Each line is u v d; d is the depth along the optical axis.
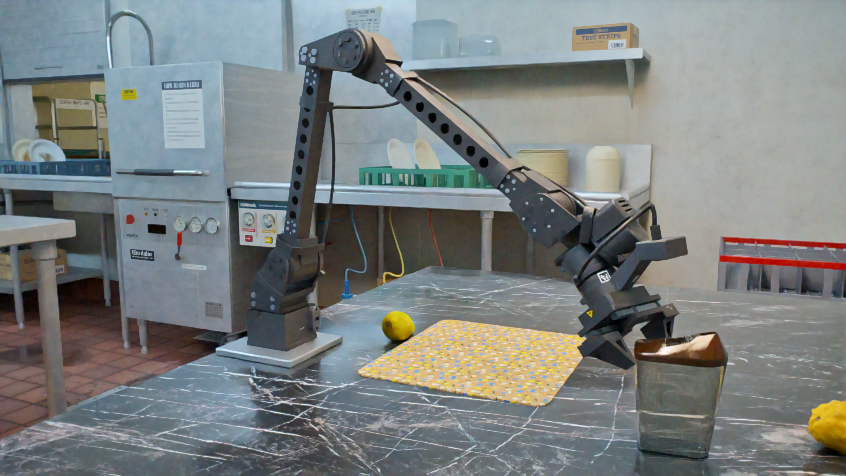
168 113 3.003
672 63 2.816
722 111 2.760
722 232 2.821
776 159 2.699
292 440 0.847
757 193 2.745
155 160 3.075
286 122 3.299
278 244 1.148
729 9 2.700
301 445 0.833
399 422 0.901
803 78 2.622
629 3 2.857
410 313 1.471
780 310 1.495
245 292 3.114
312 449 0.822
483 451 0.817
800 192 2.678
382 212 3.390
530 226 0.890
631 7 2.856
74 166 3.910
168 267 3.157
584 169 2.996
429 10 3.246
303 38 3.565
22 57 4.479
